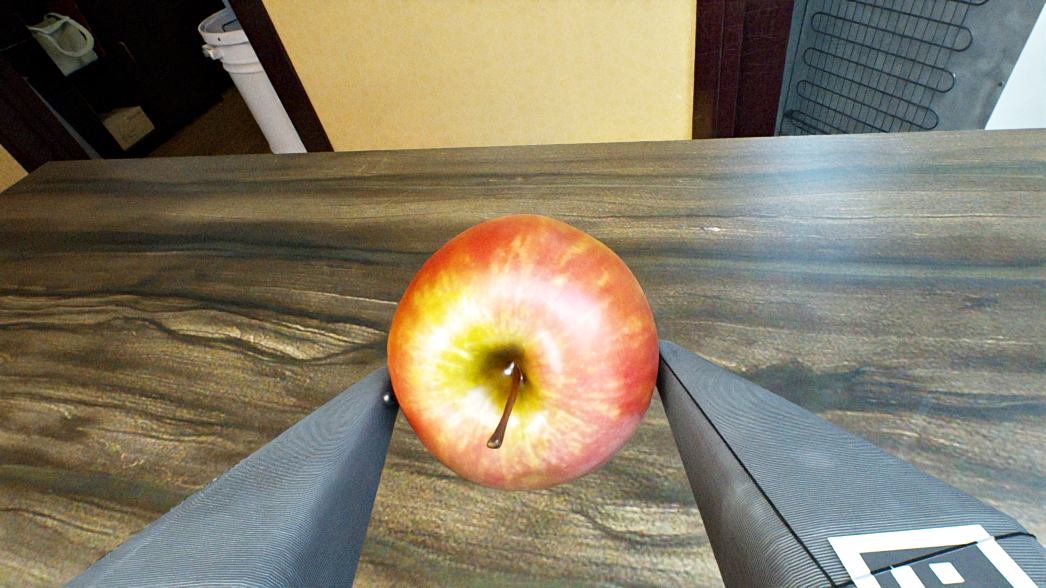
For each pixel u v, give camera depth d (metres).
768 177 0.489
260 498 0.084
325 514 0.085
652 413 0.338
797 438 0.085
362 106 1.176
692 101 0.996
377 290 0.470
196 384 0.426
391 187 0.591
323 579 0.081
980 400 0.308
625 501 0.302
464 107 1.118
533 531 0.299
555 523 0.300
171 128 3.090
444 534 0.306
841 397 0.324
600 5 0.916
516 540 0.297
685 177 0.511
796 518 0.069
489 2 0.956
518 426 0.102
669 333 0.381
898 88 1.216
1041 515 0.262
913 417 0.308
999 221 0.403
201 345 0.458
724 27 0.888
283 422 0.384
